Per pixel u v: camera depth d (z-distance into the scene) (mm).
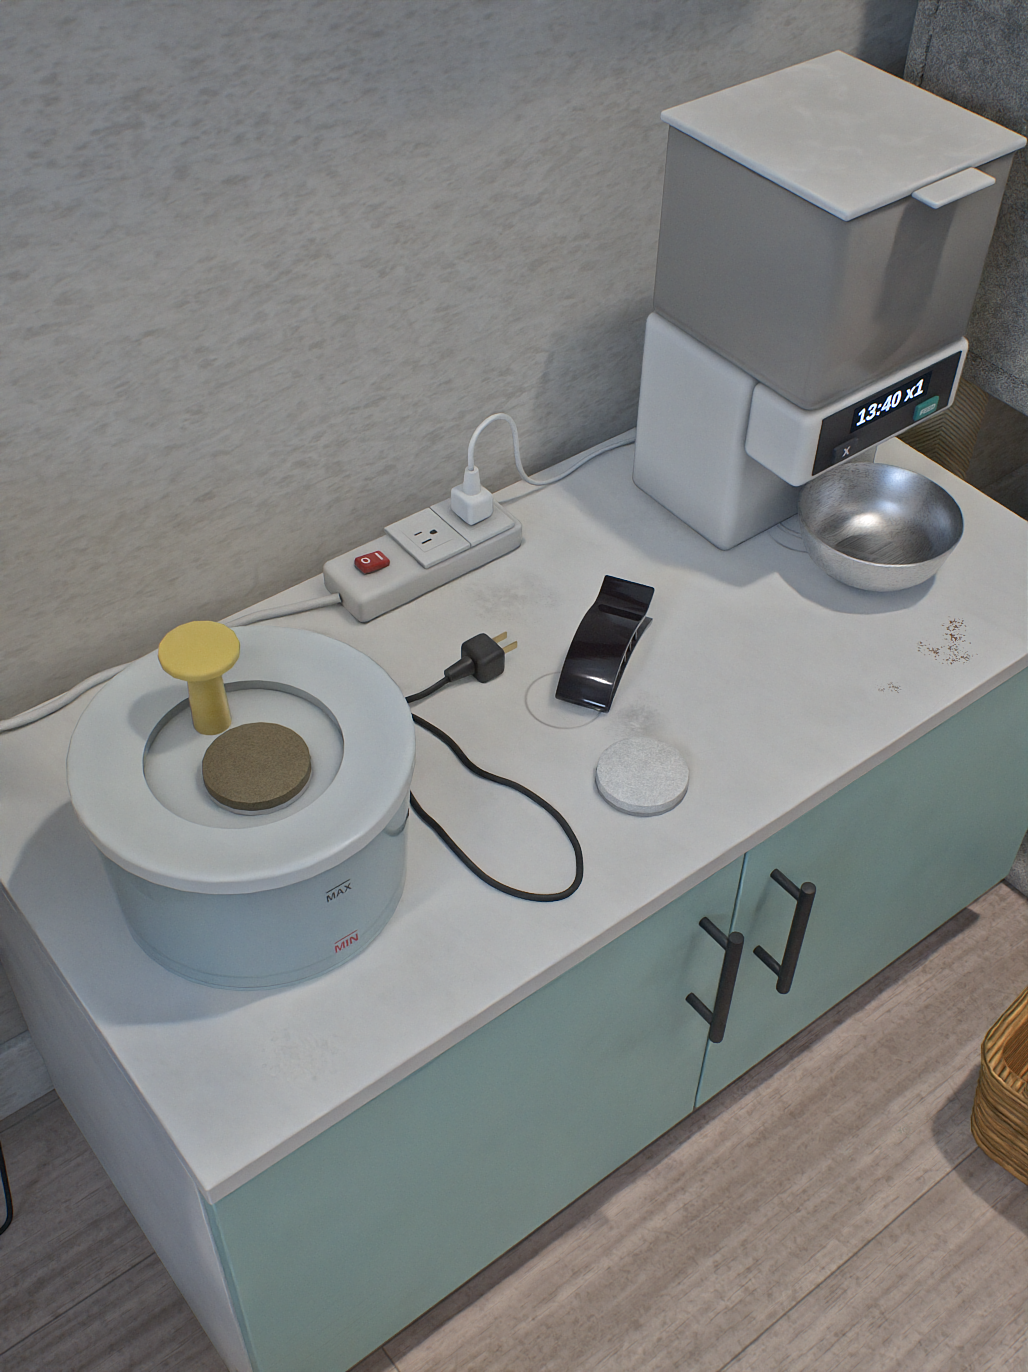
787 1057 1416
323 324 1065
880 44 1268
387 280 1079
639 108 1136
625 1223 1298
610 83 1103
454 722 1082
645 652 1136
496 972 933
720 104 1053
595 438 1337
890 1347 1229
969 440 1444
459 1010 913
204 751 909
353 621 1154
